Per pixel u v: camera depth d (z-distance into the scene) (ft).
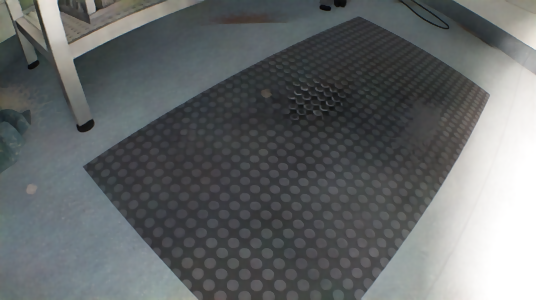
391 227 2.101
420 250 2.027
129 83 2.909
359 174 2.342
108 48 3.298
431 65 3.319
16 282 1.810
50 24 1.745
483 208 2.231
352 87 2.927
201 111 2.663
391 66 3.202
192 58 3.142
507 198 2.299
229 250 1.987
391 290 1.875
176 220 2.091
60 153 2.416
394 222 2.123
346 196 2.230
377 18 3.954
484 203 2.259
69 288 1.821
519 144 2.714
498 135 2.749
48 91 2.885
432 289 1.874
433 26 4.082
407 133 2.615
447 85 3.112
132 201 2.161
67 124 2.603
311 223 2.105
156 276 1.896
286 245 2.015
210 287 1.856
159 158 2.373
